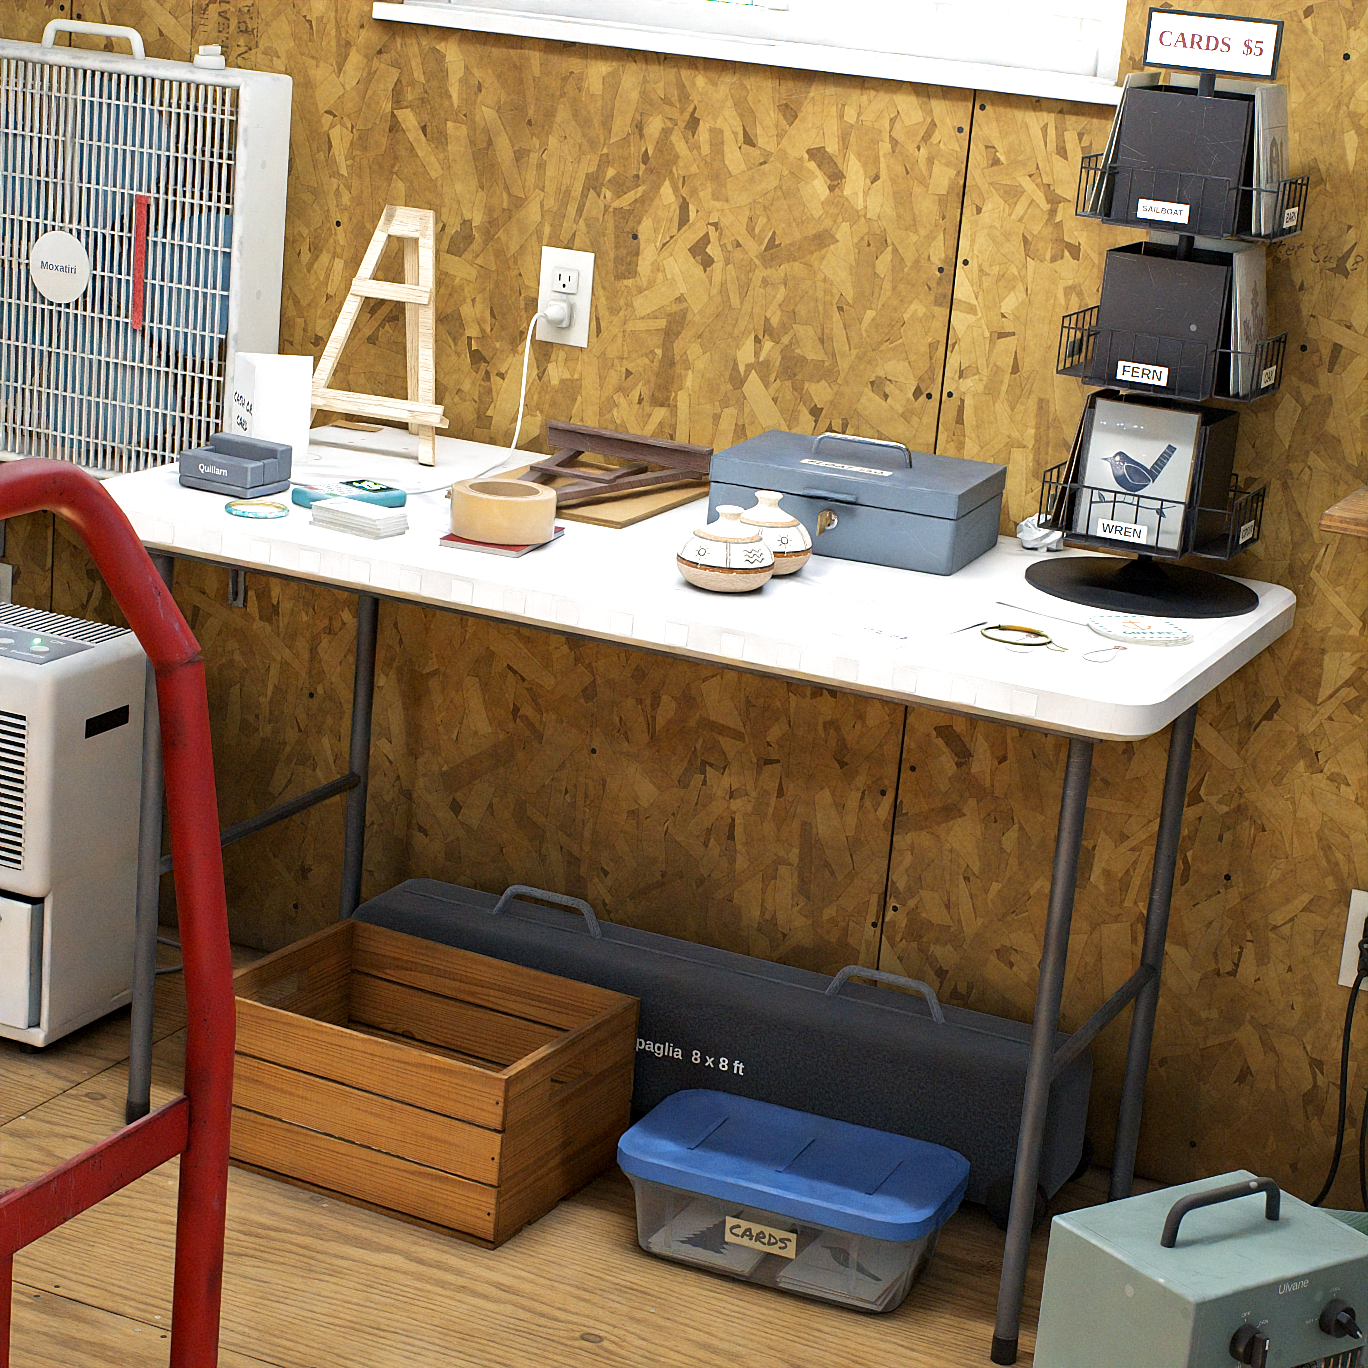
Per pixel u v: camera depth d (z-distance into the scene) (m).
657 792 3.749
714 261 3.572
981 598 3.147
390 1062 3.266
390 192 3.735
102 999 3.727
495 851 3.865
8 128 3.790
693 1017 3.528
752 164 3.527
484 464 3.597
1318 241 3.270
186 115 3.770
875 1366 3.076
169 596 1.481
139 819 3.727
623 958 3.605
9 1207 1.399
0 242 3.804
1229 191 3.062
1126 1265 2.602
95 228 3.739
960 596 3.147
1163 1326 2.571
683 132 3.555
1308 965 3.441
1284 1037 3.470
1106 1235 2.646
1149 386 3.136
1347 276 3.264
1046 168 3.380
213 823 1.504
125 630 3.685
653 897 3.782
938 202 3.441
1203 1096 3.527
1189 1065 3.526
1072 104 3.353
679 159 3.564
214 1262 1.556
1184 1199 2.634
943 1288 3.260
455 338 3.738
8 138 3.795
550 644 3.770
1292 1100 3.482
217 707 4.001
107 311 3.760
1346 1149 3.466
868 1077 3.447
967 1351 3.125
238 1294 3.107
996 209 3.414
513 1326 3.092
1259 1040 3.484
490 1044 3.559
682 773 3.729
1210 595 3.207
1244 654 3.110
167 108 3.659
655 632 2.994
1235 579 3.344
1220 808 3.447
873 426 3.530
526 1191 3.295
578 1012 3.492
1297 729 3.390
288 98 3.690
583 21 3.579
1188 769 3.321
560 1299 3.158
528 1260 3.239
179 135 3.846
